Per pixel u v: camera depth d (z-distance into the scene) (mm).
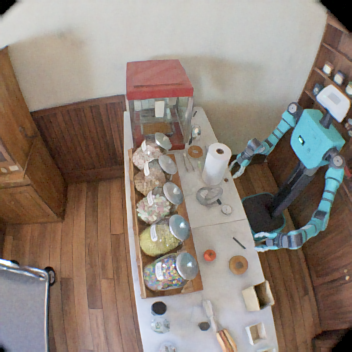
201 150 1363
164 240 922
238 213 1146
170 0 942
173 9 1001
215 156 1074
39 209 1747
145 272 833
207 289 906
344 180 1295
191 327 795
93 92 1447
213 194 1126
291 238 696
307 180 1316
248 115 1876
